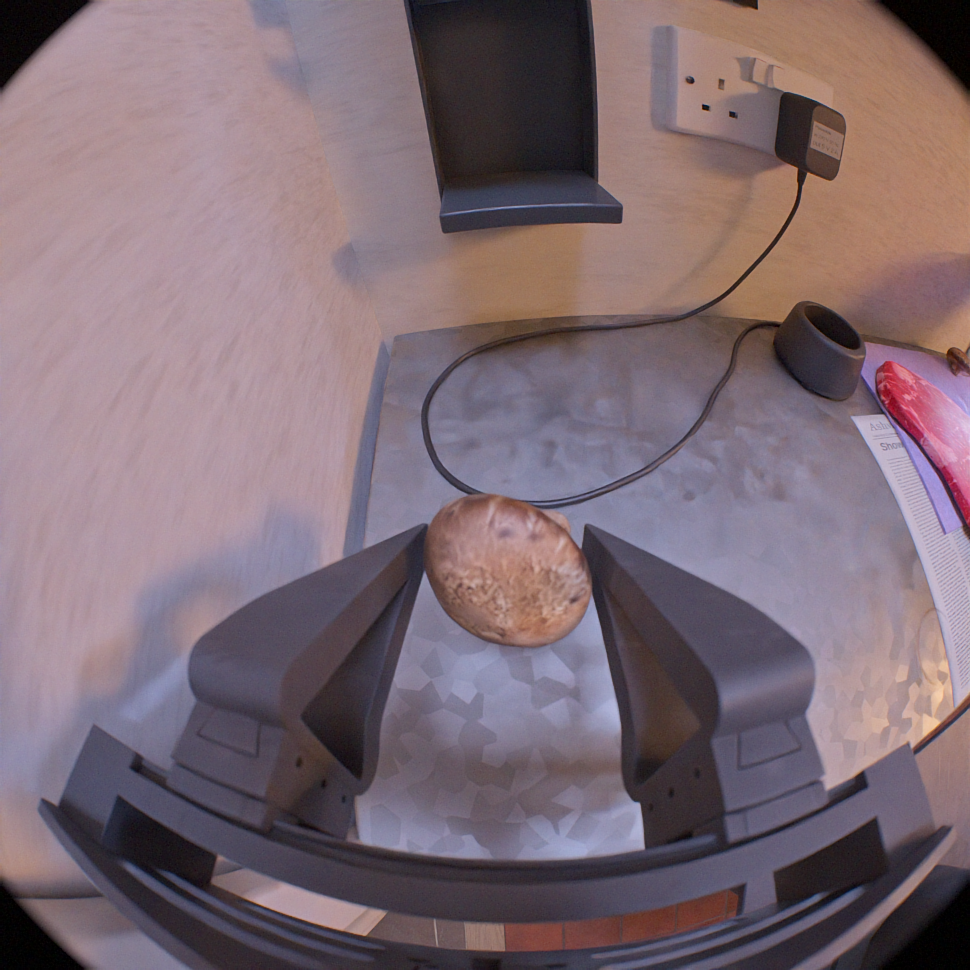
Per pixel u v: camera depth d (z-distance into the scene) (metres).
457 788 0.138
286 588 0.073
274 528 0.148
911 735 0.095
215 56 0.060
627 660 0.085
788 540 0.179
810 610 0.156
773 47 0.085
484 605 0.095
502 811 0.131
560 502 0.205
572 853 0.116
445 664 0.170
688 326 0.283
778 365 0.253
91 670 0.051
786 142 0.139
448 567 0.095
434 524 0.102
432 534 0.101
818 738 0.119
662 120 0.166
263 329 0.144
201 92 0.065
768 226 0.220
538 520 0.092
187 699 0.081
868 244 0.200
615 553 0.093
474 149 0.192
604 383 0.253
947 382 0.222
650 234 0.246
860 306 0.262
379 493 0.225
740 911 0.114
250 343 0.135
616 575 0.089
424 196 0.223
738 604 0.062
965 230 0.116
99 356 0.062
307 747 0.052
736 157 0.177
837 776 0.103
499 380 0.264
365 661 0.088
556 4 0.098
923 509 0.166
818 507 0.186
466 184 0.194
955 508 0.155
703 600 0.066
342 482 0.225
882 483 0.185
